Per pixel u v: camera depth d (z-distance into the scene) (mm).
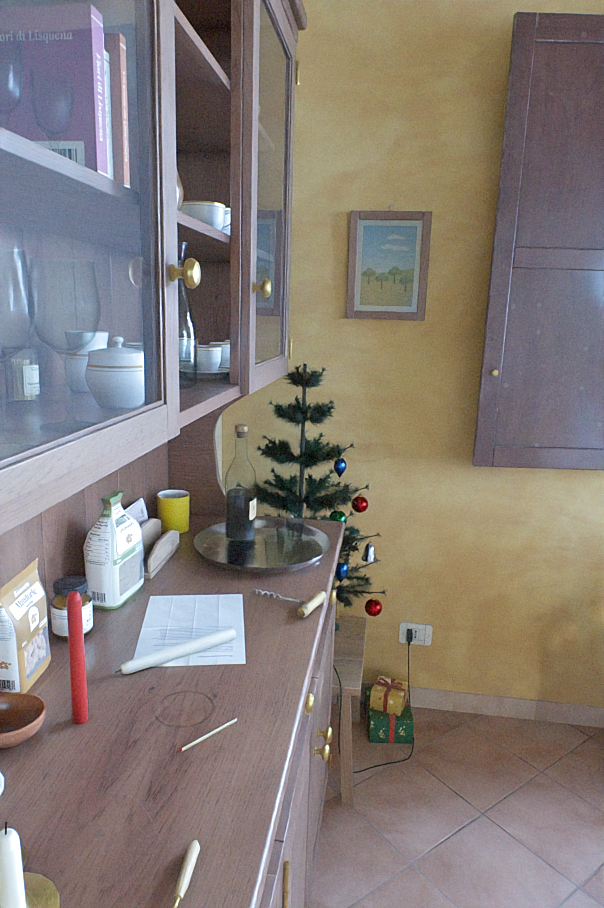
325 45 1959
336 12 1935
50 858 645
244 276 1143
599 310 1905
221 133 1349
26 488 465
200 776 764
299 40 1966
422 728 2275
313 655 1045
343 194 2046
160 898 605
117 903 599
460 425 2155
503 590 2260
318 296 2128
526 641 2290
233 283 1147
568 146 1803
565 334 1921
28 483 467
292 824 999
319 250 2095
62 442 520
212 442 1671
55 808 709
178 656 1011
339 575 1785
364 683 2408
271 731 850
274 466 2280
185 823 694
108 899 603
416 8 1903
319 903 1591
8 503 443
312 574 1359
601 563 2189
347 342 2148
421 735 2237
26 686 912
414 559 2282
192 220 927
